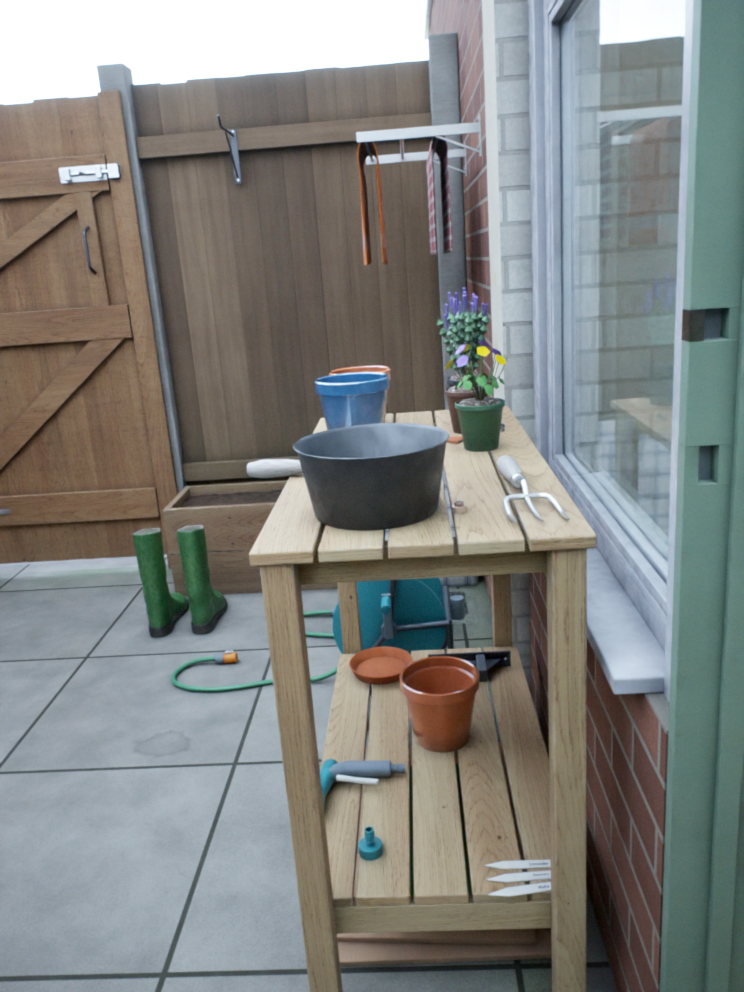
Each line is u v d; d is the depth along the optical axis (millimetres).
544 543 1000
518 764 1513
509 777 1478
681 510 838
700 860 953
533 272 1841
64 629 2786
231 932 1458
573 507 1105
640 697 1038
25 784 1936
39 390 3131
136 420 3150
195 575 2608
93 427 3162
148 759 2000
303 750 1105
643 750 1039
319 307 3046
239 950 1418
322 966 1208
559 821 1121
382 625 2168
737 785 911
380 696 1784
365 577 1079
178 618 2806
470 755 1551
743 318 770
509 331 1908
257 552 1021
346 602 1954
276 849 1658
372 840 1304
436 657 1648
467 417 1433
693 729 905
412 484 1057
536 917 1223
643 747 1038
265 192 2937
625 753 1137
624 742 1140
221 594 2881
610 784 1247
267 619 1052
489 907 1221
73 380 3090
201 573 2618
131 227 2922
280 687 1079
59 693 2354
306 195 2936
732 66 718
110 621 2823
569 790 1106
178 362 3124
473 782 1471
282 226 2970
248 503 3025
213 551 2937
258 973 1369
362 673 1877
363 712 1725
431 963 1364
